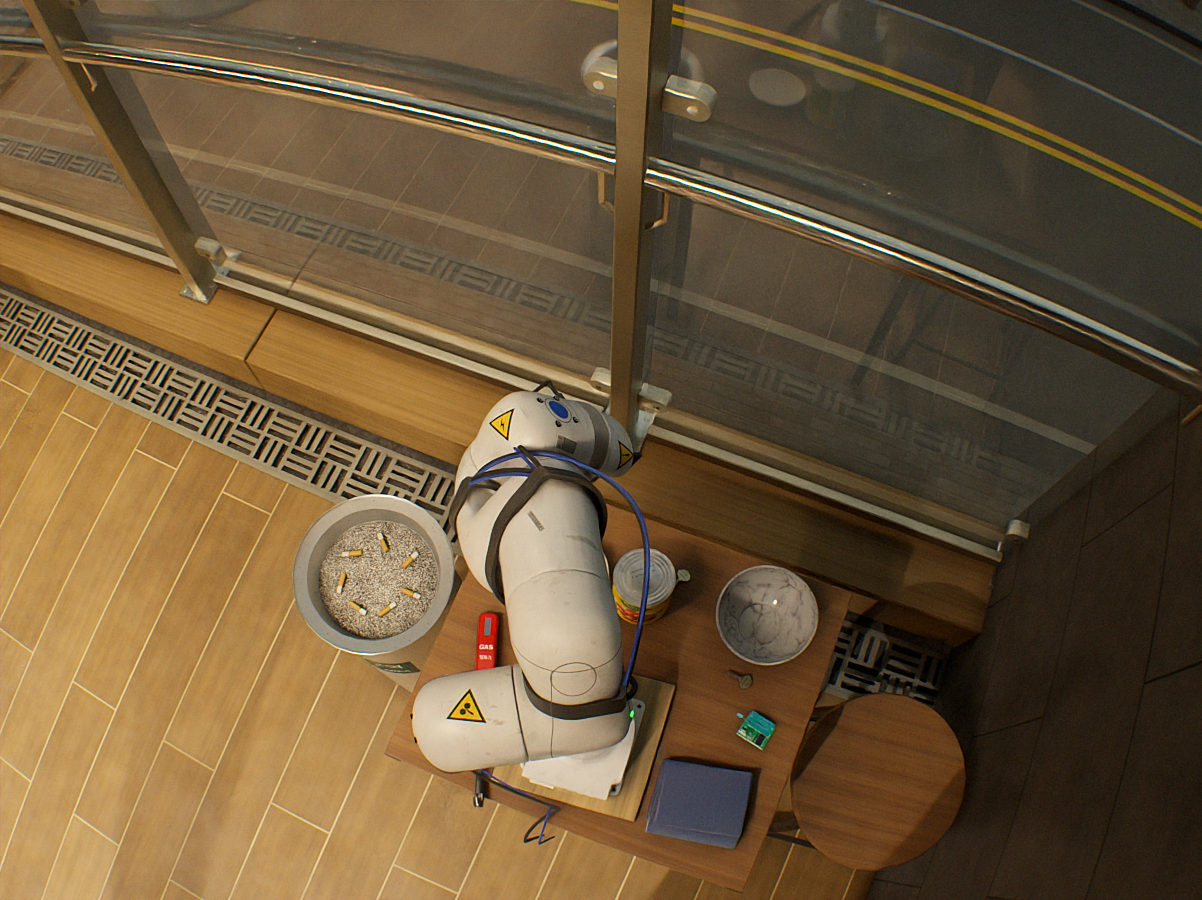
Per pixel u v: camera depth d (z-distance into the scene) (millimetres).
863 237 1043
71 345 2187
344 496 2023
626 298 1359
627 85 951
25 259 2105
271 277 2049
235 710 1804
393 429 1964
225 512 1993
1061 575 1374
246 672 1840
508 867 1681
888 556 1767
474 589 1189
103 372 2150
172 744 1765
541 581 626
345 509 1360
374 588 1344
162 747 1761
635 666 1148
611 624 615
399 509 1361
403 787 1747
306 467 2052
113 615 1883
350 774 1755
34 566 1927
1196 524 948
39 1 1139
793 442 1954
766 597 1170
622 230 1207
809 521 1799
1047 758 1138
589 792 1002
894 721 1369
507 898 1653
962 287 1028
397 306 2099
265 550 1956
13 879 1595
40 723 1765
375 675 1845
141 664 1838
